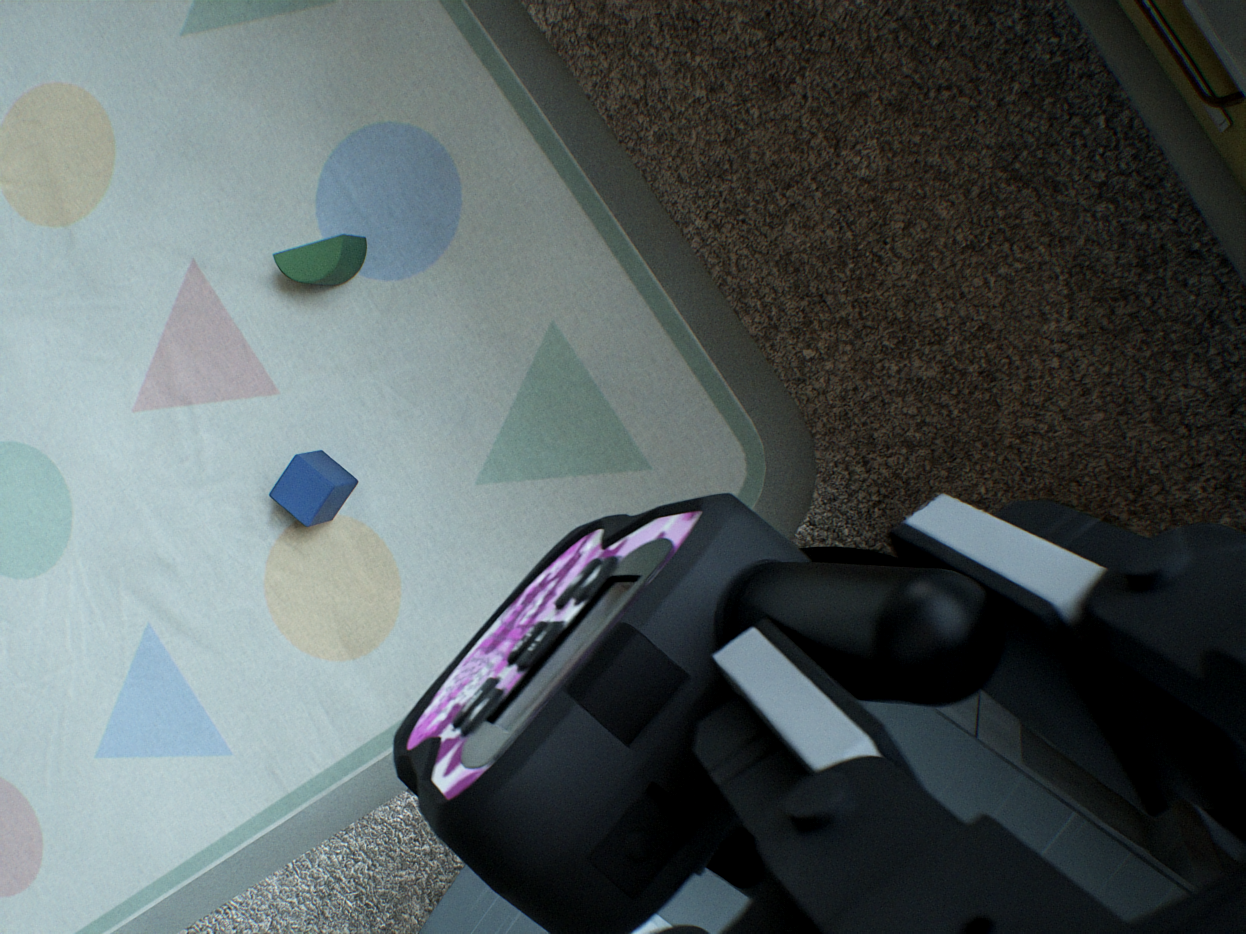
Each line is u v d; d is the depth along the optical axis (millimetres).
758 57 922
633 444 980
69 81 1062
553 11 956
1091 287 884
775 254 940
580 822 166
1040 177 883
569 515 1002
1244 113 664
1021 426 911
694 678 167
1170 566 108
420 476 1029
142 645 1120
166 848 1144
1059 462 907
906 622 125
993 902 83
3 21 1071
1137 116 859
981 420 918
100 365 1092
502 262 987
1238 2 545
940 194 903
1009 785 654
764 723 141
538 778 166
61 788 1166
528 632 214
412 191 997
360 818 1097
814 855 108
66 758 1159
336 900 1115
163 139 1047
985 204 895
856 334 933
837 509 955
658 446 975
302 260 985
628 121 954
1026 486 916
